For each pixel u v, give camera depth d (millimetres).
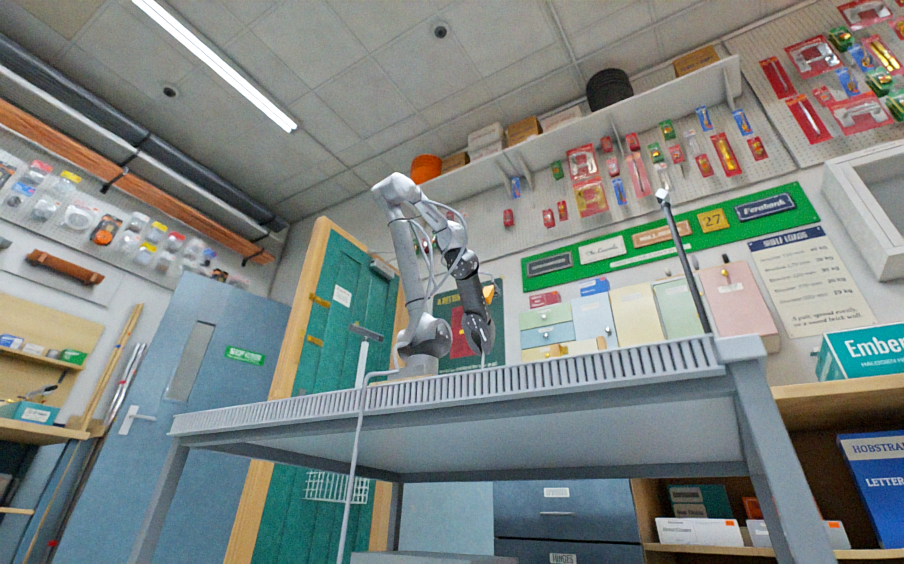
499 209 3107
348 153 3847
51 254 2868
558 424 869
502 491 1586
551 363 618
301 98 3361
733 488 1662
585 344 1816
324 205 4476
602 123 2719
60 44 3043
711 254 2161
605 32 2844
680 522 1402
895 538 1162
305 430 850
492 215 3115
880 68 2037
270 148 3822
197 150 3870
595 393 602
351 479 653
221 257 3916
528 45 2940
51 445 2614
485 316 1109
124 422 2590
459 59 3045
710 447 1027
